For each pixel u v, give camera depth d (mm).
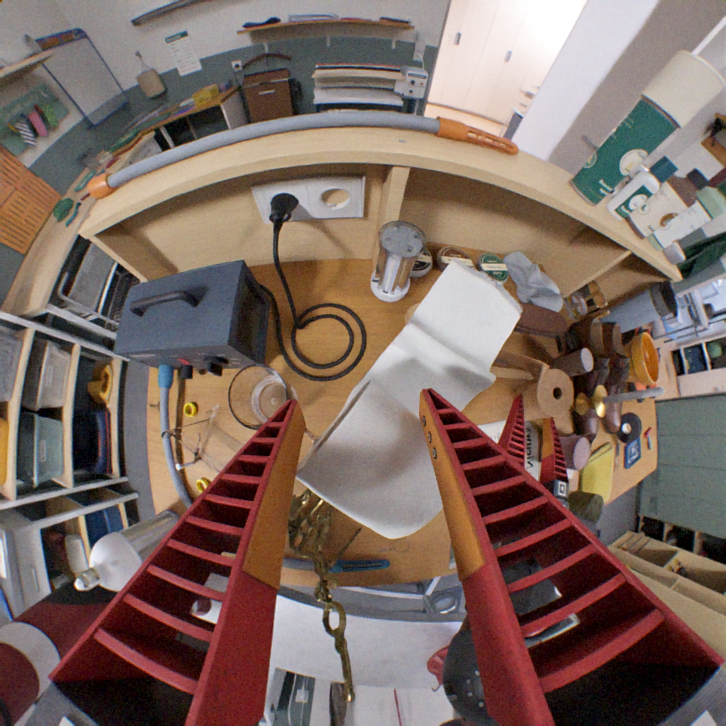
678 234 150
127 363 1226
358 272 434
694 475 631
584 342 381
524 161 193
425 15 472
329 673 328
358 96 1015
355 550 330
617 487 360
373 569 306
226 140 158
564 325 392
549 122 888
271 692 438
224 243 343
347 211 302
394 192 227
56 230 522
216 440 357
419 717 371
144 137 725
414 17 493
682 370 1486
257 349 372
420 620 411
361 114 159
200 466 343
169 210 229
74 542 444
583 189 180
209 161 161
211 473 343
